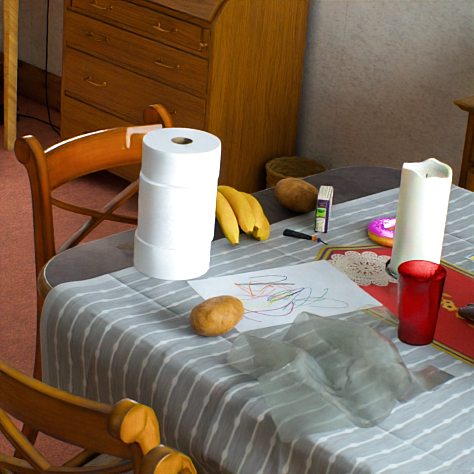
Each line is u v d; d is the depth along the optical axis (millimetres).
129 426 1993
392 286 2641
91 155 3126
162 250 2578
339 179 3146
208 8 4390
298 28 4654
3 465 2287
